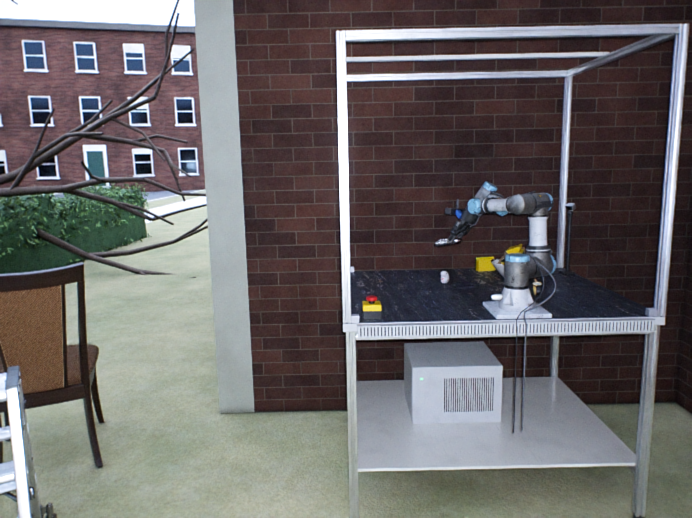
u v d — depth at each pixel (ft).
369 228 9.865
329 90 9.448
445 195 9.776
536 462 7.137
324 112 9.510
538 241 6.917
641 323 6.507
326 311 10.123
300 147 9.609
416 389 8.155
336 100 9.477
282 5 9.204
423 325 6.484
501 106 9.520
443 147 9.631
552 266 6.978
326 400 10.423
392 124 9.556
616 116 9.568
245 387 10.363
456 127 9.575
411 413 8.337
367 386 9.666
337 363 10.298
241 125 9.535
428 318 6.718
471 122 9.562
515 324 6.491
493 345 10.266
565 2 9.238
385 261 9.972
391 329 6.504
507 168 9.705
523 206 6.661
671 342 10.288
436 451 7.459
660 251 6.511
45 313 7.943
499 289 8.135
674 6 9.265
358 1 9.205
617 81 9.466
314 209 9.798
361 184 9.729
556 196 9.798
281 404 10.429
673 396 10.475
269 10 9.216
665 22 9.308
